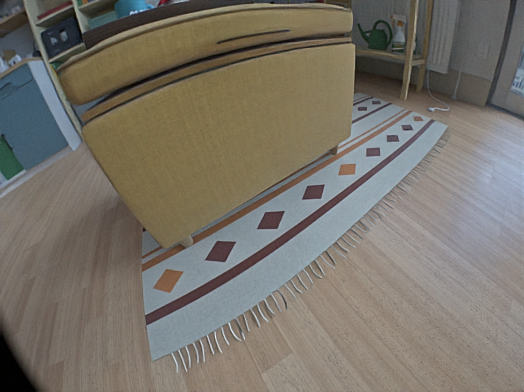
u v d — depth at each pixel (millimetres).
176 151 280
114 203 554
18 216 510
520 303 186
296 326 271
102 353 200
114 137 208
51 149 974
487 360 150
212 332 265
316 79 406
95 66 158
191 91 259
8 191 760
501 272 245
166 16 263
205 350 240
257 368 221
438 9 815
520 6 513
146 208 278
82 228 458
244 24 260
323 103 452
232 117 321
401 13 1028
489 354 155
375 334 241
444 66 945
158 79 229
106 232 447
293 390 193
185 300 306
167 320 272
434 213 402
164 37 201
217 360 229
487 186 427
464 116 800
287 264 362
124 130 215
